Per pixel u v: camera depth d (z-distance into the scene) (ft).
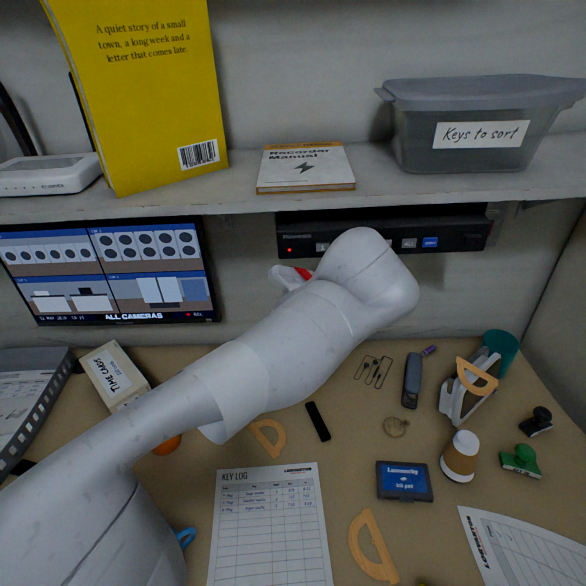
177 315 2.976
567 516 2.236
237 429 0.753
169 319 3.007
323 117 2.317
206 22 1.721
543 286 3.063
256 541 2.131
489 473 2.376
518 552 2.093
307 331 0.875
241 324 3.369
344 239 1.157
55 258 2.670
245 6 1.980
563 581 2.055
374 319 1.015
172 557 0.596
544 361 3.075
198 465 2.538
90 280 2.782
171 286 2.803
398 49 2.088
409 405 2.807
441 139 1.737
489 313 3.244
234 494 2.360
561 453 2.484
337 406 2.868
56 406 2.991
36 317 3.022
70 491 0.519
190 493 2.380
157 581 0.553
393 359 3.219
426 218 1.895
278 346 0.826
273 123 2.342
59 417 2.903
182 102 1.827
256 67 2.159
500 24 2.020
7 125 2.259
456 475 2.283
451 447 2.267
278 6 1.978
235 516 2.248
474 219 1.859
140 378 2.794
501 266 2.950
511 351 2.956
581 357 2.699
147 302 2.900
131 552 0.540
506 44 2.069
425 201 1.715
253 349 0.808
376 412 2.805
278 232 1.881
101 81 1.577
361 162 2.077
